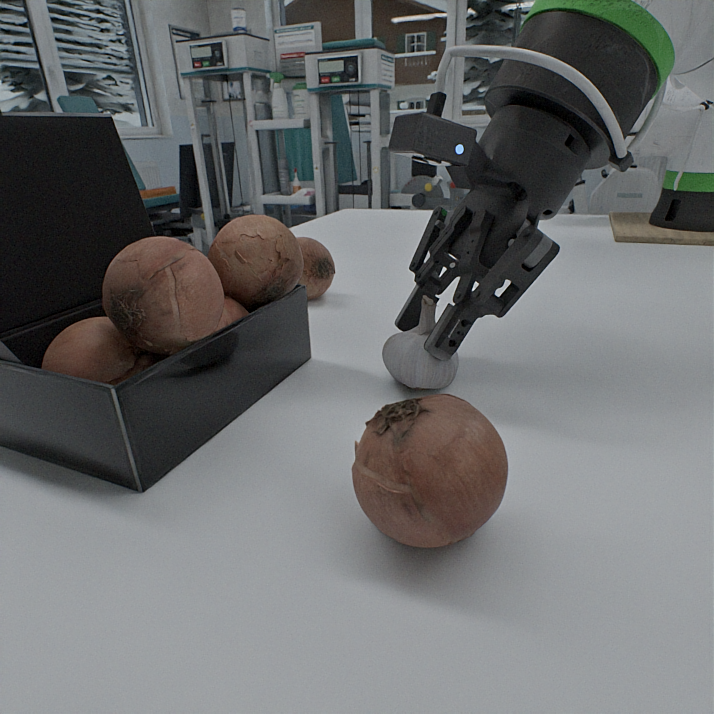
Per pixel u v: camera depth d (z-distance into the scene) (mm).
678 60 348
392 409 231
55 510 274
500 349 454
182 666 191
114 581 229
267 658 193
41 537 256
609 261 732
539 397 372
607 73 298
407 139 311
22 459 319
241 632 203
